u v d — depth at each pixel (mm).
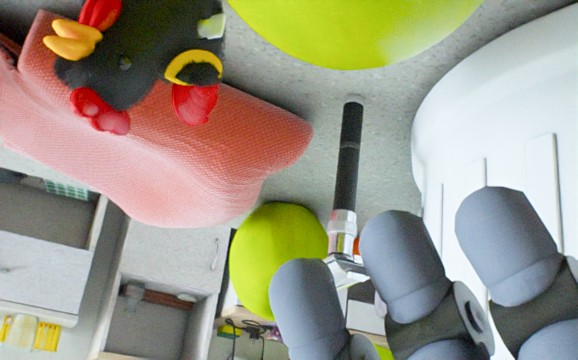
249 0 139
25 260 1724
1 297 1665
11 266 1703
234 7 151
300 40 147
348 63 158
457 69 278
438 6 137
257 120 326
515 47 248
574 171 215
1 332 1804
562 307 70
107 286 2051
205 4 218
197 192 369
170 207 434
